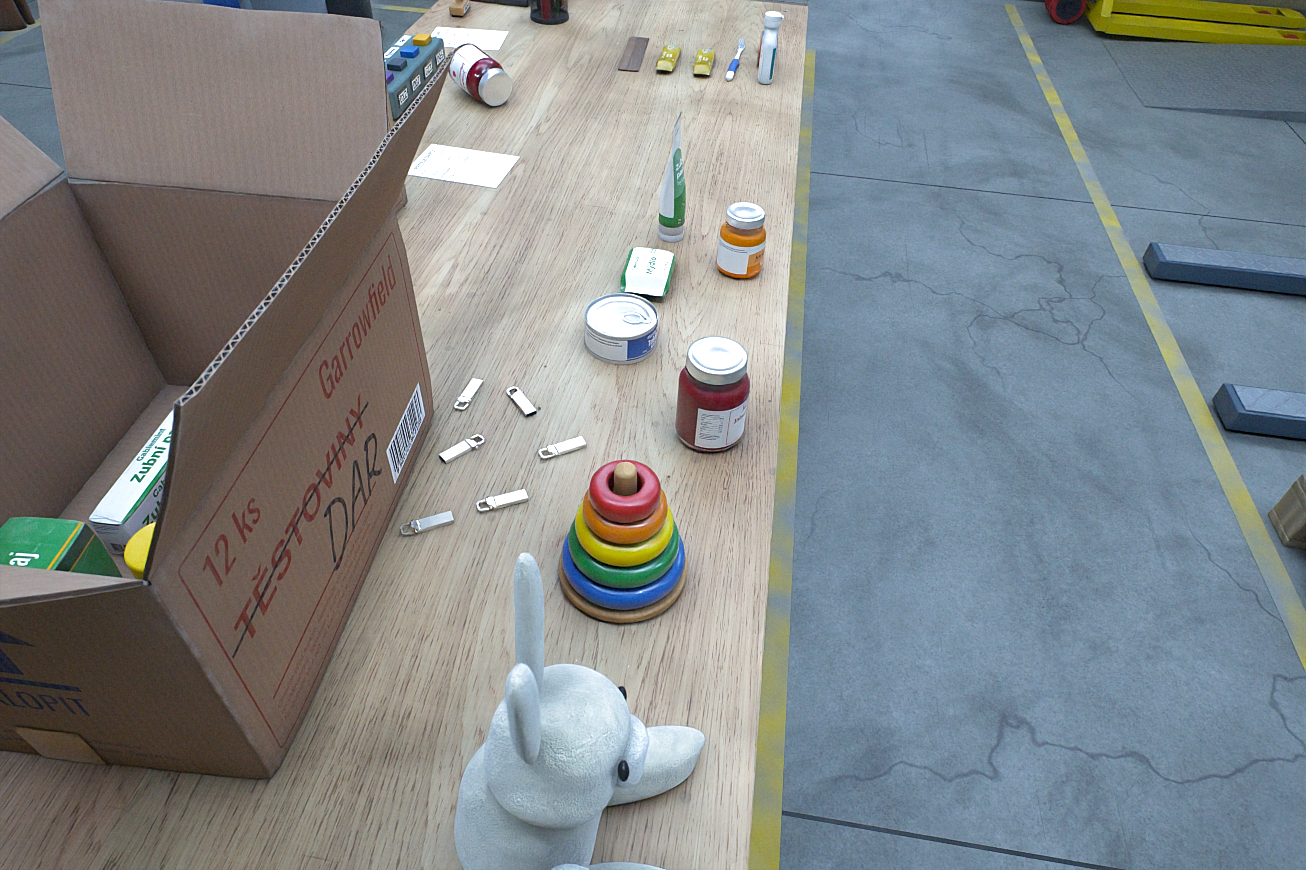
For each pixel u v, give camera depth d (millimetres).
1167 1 4593
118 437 832
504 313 1019
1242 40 4257
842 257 2740
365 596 720
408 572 740
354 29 667
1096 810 1474
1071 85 3887
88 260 768
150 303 820
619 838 586
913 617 1747
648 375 946
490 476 826
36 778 599
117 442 831
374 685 661
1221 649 1722
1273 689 1660
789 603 1759
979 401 2251
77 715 553
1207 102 3750
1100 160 3334
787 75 1597
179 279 797
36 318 715
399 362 759
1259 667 1695
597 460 848
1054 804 1478
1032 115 3623
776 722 1567
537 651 427
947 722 1582
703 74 1562
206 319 828
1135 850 1427
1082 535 1927
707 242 1154
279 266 773
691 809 602
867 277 2661
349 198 463
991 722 1585
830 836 1423
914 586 1804
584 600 711
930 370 2337
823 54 4043
